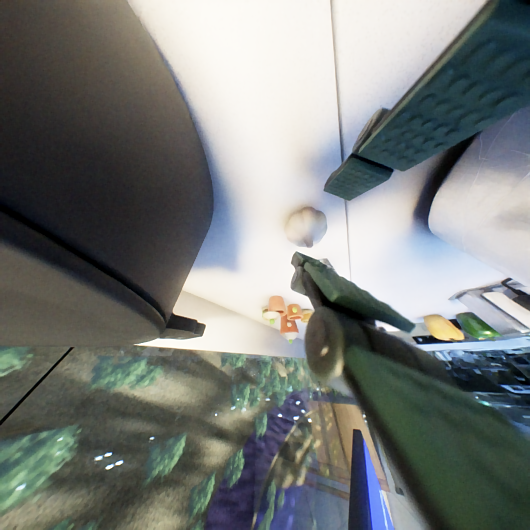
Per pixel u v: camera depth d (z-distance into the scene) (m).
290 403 0.538
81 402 0.154
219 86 0.083
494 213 0.089
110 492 0.149
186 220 0.067
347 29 0.070
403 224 0.169
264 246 0.197
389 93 0.086
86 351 0.169
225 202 0.143
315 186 0.131
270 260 0.224
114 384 0.178
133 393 0.190
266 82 0.082
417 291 0.332
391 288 0.316
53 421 0.137
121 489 0.155
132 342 0.089
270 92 0.085
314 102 0.089
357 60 0.077
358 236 0.184
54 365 0.149
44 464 0.126
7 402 0.122
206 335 0.319
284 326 0.422
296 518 0.357
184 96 0.086
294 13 0.066
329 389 1.169
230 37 0.071
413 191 0.136
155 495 0.174
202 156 0.090
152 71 0.053
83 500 0.135
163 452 0.194
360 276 0.270
